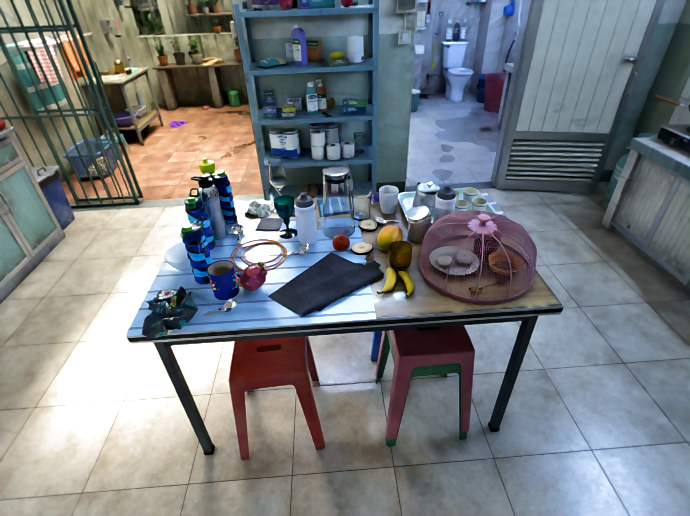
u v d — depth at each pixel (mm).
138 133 4569
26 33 2644
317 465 1555
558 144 3171
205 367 1963
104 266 2688
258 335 1233
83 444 1652
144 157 4343
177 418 1738
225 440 1649
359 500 1447
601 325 2123
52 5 3867
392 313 1176
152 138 4863
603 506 1410
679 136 2362
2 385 1907
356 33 2731
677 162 2253
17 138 3325
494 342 2046
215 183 1529
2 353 2074
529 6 2738
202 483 1511
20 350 2087
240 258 1415
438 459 1561
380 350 1706
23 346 2110
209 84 5993
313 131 2874
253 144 4591
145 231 3051
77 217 3264
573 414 1703
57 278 2592
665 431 1630
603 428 1648
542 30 2747
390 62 2853
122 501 1466
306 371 1393
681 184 2266
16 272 2506
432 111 5492
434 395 1798
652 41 2894
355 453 1590
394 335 1433
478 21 5753
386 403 1771
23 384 1909
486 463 1544
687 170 2193
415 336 1426
